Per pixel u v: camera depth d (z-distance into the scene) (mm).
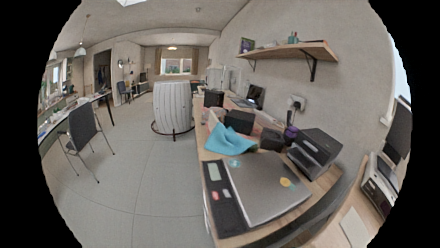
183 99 1584
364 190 83
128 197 678
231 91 2109
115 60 2100
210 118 607
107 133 1430
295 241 360
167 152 1409
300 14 485
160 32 2239
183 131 1829
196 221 688
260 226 189
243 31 1456
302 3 405
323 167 295
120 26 1273
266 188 281
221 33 2725
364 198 71
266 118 873
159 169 1119
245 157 404
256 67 1247
